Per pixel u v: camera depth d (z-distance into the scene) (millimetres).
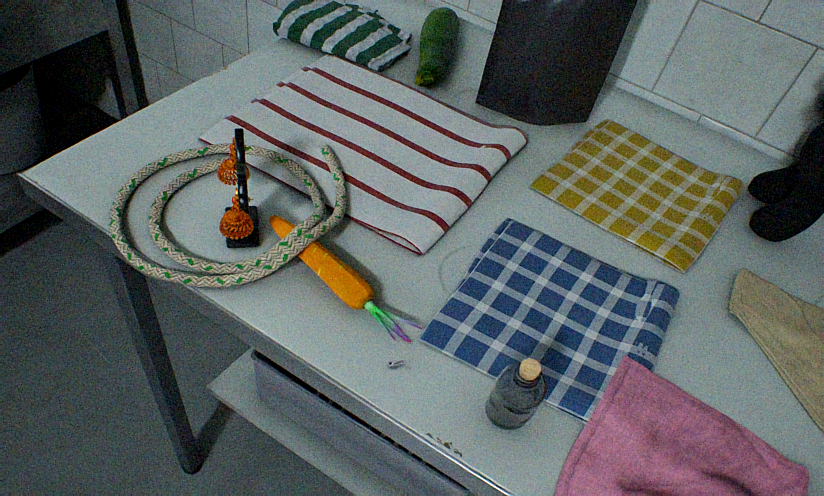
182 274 607
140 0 1442
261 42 1314
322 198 693
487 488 534
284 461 1414
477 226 719
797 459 580
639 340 632
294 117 791
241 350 1580
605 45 786
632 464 546
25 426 1381
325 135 776
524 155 813
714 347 652
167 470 1364
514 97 840
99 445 1378
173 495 1332
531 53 787
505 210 742
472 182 742
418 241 677
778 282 727
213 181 709
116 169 701
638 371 608
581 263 696
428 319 627
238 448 1418
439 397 573
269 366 1130
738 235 770
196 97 801
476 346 609
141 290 861
